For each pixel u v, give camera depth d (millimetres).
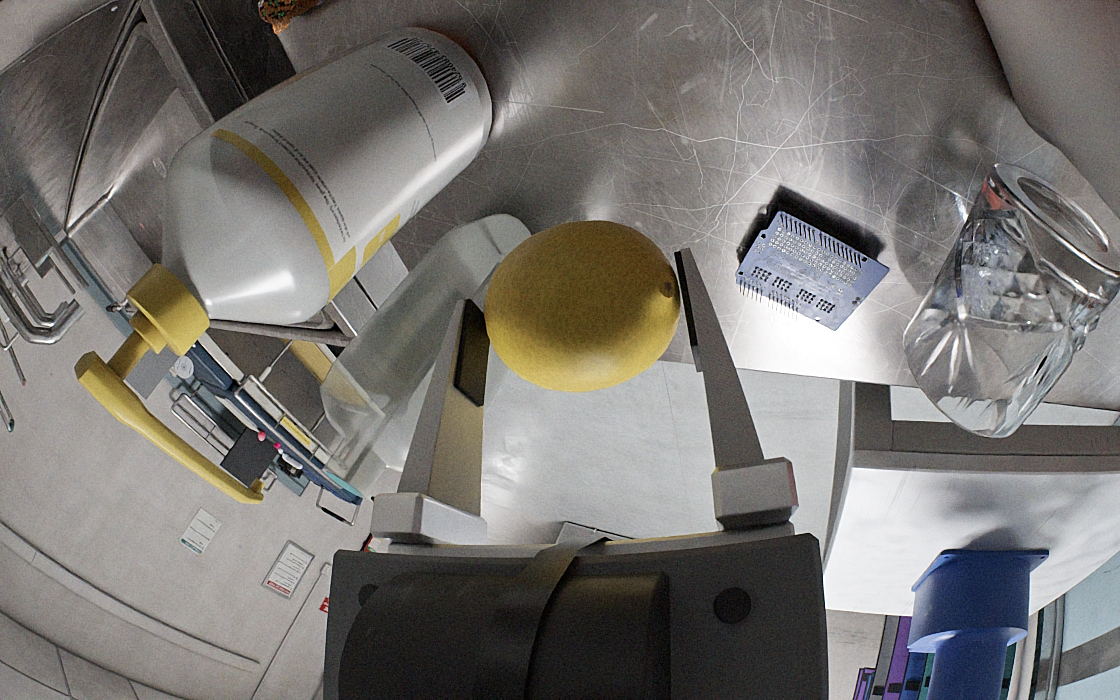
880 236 188
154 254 1281
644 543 91
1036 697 705
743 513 80
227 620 2481
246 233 129
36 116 225
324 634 3276
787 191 196
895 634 1670
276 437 2251
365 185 160
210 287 135
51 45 148
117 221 1199
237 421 2632
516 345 131
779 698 53
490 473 3525
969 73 110
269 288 146
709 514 2592
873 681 1563
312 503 3226
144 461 2047
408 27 194
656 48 170
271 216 130
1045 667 761
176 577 2174
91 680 1289
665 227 244
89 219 1087
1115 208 53
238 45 298
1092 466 165
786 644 57
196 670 2168
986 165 133
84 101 317
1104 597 622
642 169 222
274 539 2909
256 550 2765
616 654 52
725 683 58
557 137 226
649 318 118
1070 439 189
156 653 1918
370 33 208
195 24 255
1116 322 126
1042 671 760
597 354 120
